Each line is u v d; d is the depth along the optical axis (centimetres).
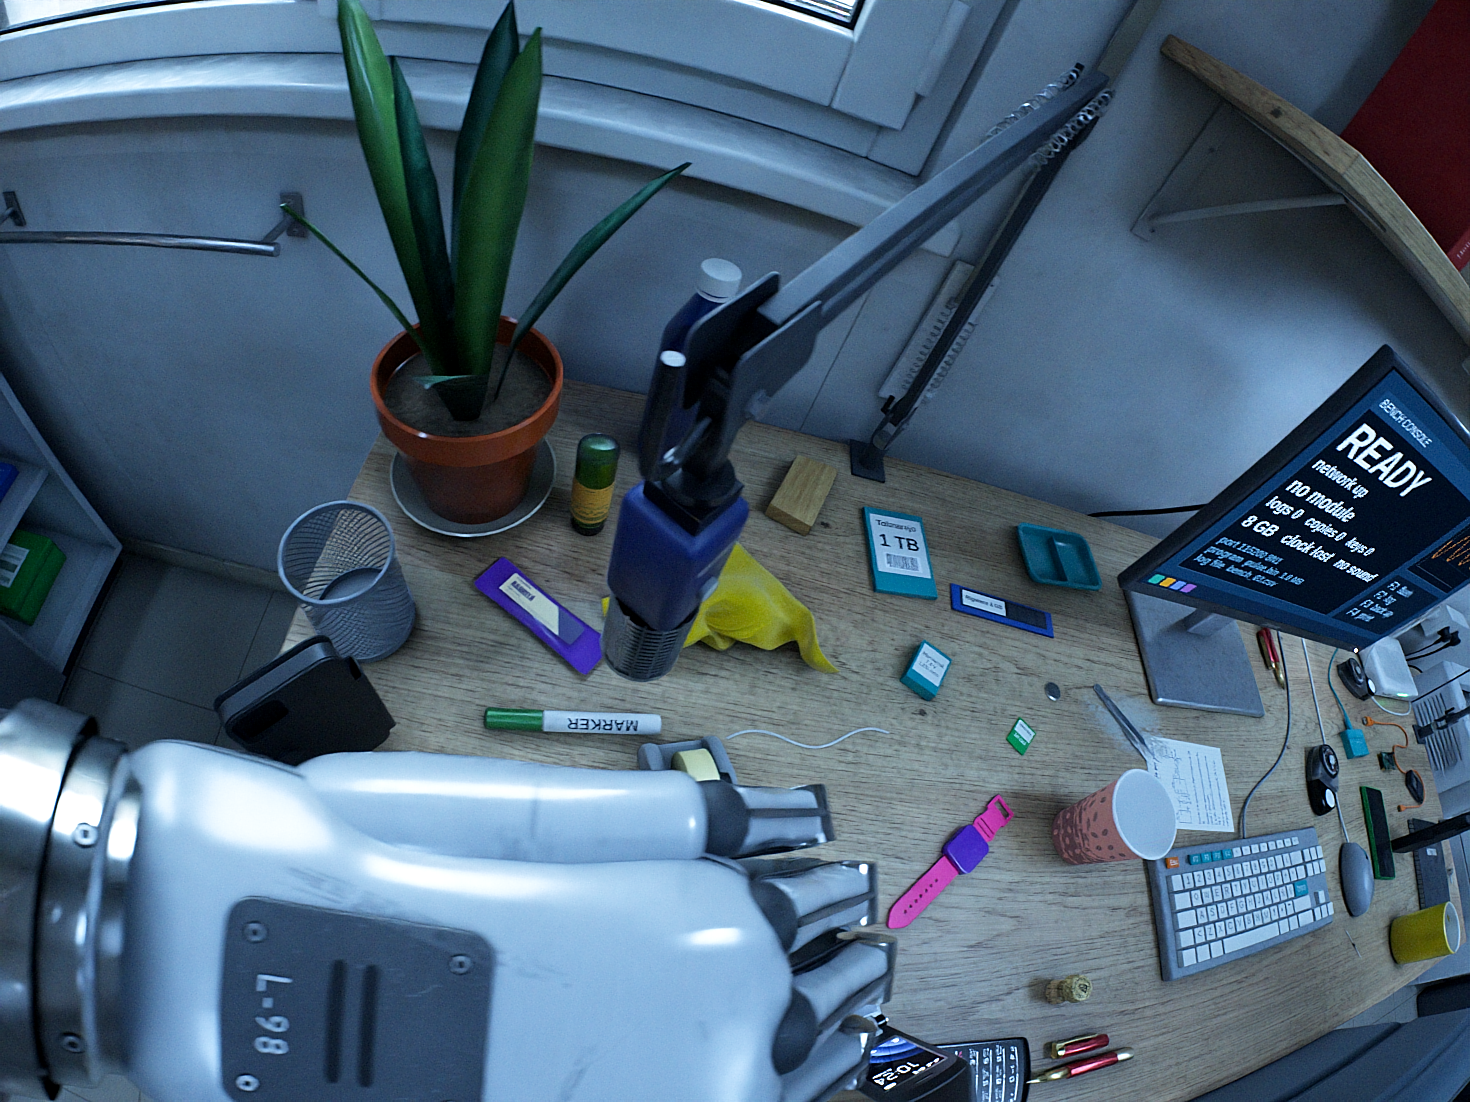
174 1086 5.3
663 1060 8.6
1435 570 48.4
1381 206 21.4
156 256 50.4
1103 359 60.9
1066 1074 38.8
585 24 37.6
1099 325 57.4
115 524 96.7
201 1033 5.7
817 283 19.3
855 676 55.2
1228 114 36.6
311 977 6.8
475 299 36.2
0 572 76.9
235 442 77.2
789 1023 10.0
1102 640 66.7
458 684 45.1
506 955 8.3
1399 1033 35.7
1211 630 69.9
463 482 45.1
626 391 65.8
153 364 63.6
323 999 6.8
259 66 35.4
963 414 69.7
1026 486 79.1
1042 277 53.8
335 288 57.1
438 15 35.9
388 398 43.5
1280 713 70.8
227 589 109.7
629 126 40.1
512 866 9.4
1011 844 50.5
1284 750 66.8
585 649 48.6
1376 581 51.1
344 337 62.7
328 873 7.8
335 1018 6.8
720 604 51.3
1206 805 58.6
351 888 7.9
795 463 64.2
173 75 32.7
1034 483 78.4
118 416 71.3
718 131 43.3
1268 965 49.5
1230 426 66.0
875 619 59.1
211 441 76.9
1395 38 25.2
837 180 43.6
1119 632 68.3
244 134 41.3
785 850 14.6
